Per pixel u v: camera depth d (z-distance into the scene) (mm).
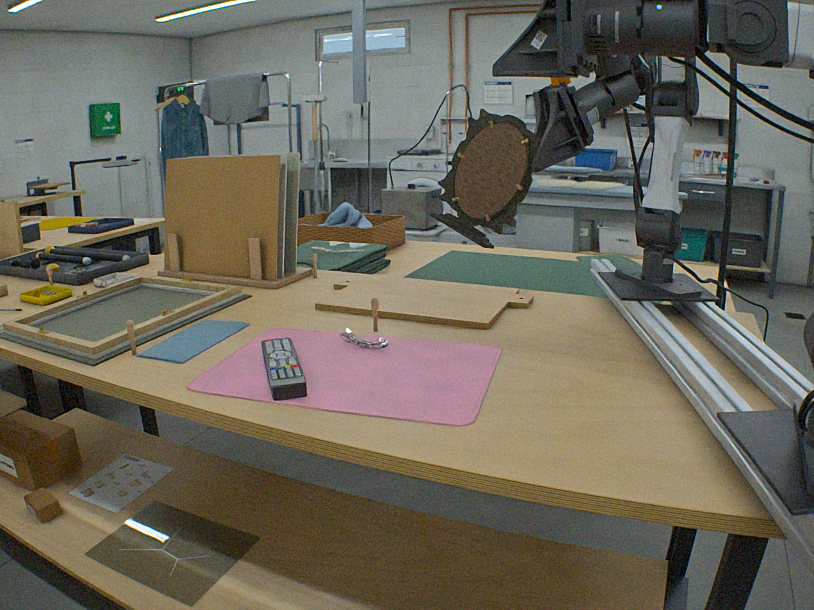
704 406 711
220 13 5304
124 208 6034
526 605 1180
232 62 6440
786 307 4149
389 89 5820
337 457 691
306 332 1043
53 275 1418
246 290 1318
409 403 777
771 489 528
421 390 815
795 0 3895
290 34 6067
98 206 5758
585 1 519
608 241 4908
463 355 935
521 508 2001
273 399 782
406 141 5890
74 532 1353
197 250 1417
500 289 1258
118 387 829
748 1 441
